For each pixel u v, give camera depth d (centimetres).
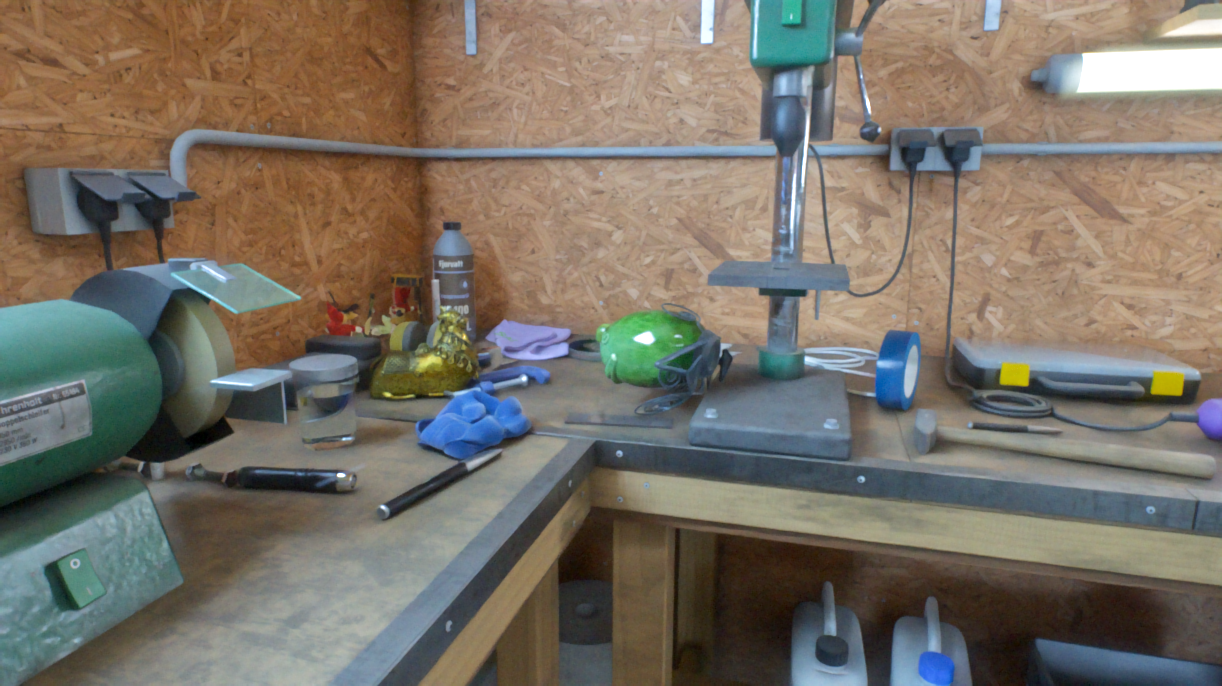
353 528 72.5
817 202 147.3
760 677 170.4
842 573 160.3
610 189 158.2
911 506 88.7
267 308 125.2
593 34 153.0
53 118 88.7
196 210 109.8
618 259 160.7
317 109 134.5
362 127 147.8
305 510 76.4
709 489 95.4
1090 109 131.7
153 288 64.8
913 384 113.1
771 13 89.1
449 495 80.2
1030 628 151.7
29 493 54.7
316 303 137.4
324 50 135.4
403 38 160.1
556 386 123.3
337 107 139.9
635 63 151.8
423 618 57.3
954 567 153.5
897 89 139.5
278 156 125.6
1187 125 128.2
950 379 126.1
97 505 57.8
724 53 146.7
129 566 58.7
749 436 92.6
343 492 80.8
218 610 58.5
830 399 104.2
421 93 165.9
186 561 66.0
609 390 121.0
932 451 94.0
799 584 163.5
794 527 93.2
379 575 63.8
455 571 64.3
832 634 119.0
